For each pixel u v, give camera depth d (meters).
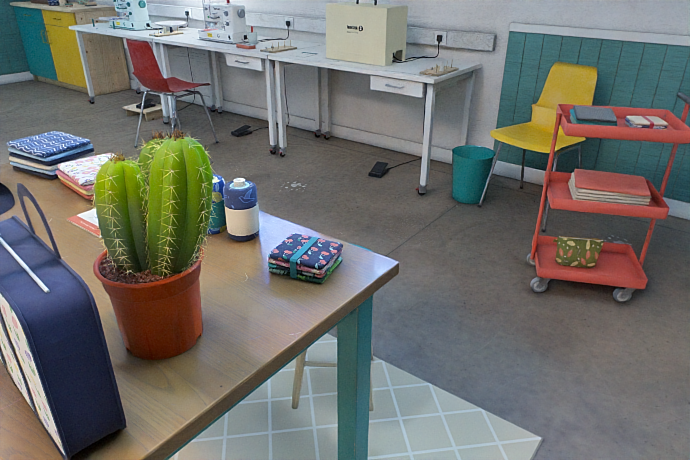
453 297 2.386
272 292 1.056
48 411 0.665
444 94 3.762
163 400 0.799
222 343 0.917
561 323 2.222
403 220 3.077
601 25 3.028
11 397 0.802
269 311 1.000
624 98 3.084
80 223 1.307
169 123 4.804
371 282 1.092
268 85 3.839
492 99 3.567
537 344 2.101
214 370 0.857
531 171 3.572
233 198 1.191
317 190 3.460
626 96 3.075
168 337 0.863
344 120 4.381
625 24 2.957
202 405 0.791
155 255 0.805
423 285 2.471
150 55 3.729
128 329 0.854
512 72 3.414
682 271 2.598
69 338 0.630
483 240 2.867
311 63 3.481
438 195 3.401
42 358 0.613
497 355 2.041
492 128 3.641
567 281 2.510
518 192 3.454
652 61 2.936
